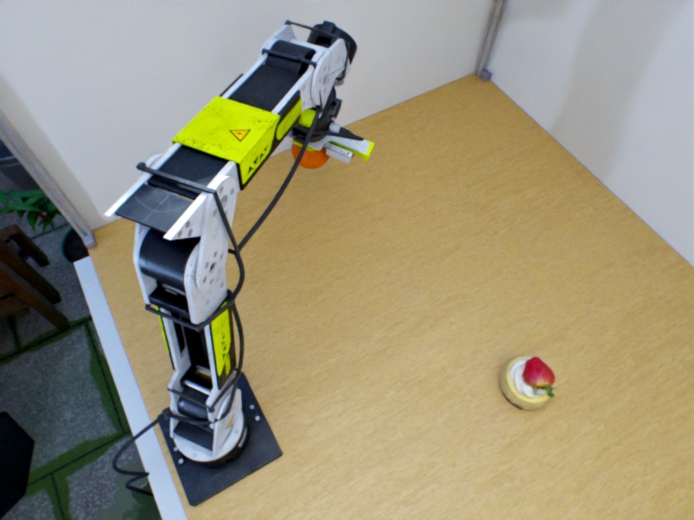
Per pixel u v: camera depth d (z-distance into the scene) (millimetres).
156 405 766
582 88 938
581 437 743
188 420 611
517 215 953
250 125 454
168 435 729
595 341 821
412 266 895
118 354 812
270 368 797
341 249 913
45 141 749
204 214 404
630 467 722
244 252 909
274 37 542
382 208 961
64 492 1491
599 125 940
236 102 474
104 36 677
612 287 873
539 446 736
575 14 883
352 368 797
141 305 854
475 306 854
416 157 1029
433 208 961
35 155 757
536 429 749
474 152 1036
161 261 425
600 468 721
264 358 805
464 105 1109
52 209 1525
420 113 1095
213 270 451
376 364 801
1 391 1647
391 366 799
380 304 856
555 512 691
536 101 1055
